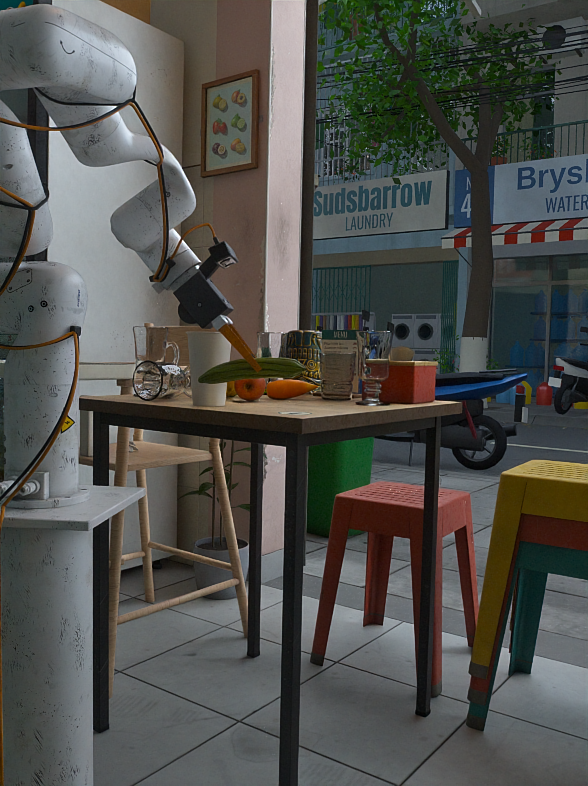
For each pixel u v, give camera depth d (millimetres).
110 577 1722
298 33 2591
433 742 1539
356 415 1276
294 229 2634
